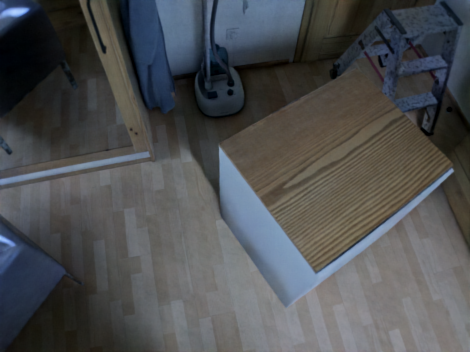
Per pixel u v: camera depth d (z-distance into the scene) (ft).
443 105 8.568
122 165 7.580
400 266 6.763
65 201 7.233
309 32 8.139
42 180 7.380
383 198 4.574
